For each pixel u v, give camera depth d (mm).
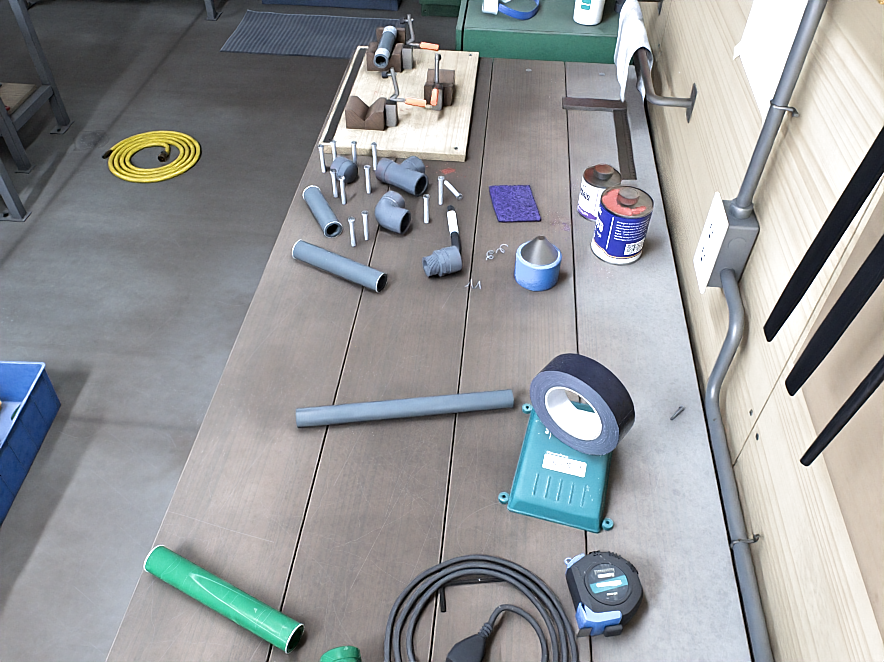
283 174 2988
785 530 765
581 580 820
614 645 808
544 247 1174
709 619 830
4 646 1658
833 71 736
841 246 690
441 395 1024
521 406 1042
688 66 1322
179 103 3384
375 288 1189
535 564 874
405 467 968
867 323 602
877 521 564
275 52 3748
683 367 1097
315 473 963
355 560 875
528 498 909
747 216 907
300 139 3177
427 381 1073
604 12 1908
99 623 1697
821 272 728
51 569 1788
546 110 1629
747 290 932
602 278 1236
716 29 1162
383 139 1503
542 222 1343
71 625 1693
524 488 915
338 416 999
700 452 990
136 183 2933
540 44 1837
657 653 803
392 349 1117
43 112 3314
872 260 501
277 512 919
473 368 1091
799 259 782
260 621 792
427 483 951
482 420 1024
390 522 911
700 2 1272
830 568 664
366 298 1195
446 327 1151
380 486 947
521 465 937
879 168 512
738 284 968
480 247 1290
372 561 875
